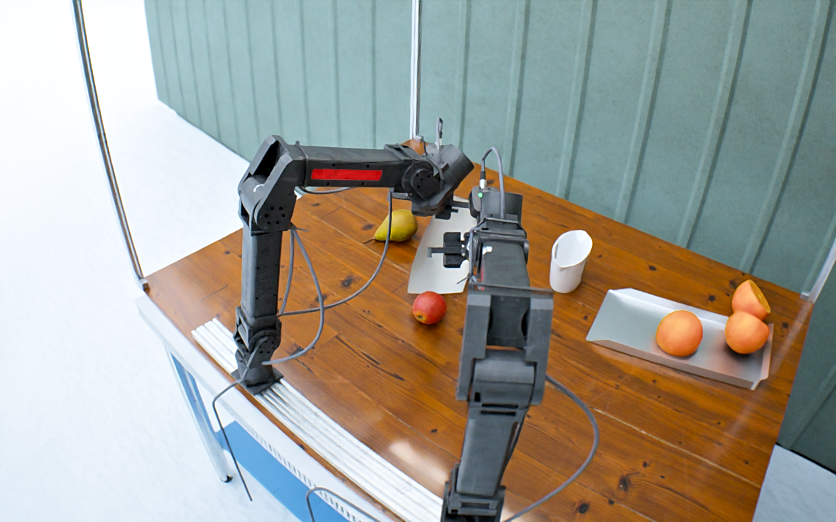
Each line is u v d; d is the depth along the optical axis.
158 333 1.099
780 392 0.871
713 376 0.931
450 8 2.061
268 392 0.933
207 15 3.272
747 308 1.021
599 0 1.664
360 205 1.509
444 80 2.184
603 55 1.710
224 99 3.420
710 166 1.551
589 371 0.995
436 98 2.240
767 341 0.959
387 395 0.961
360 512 0.739
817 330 1.396
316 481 0.790
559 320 1.126
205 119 3.690
